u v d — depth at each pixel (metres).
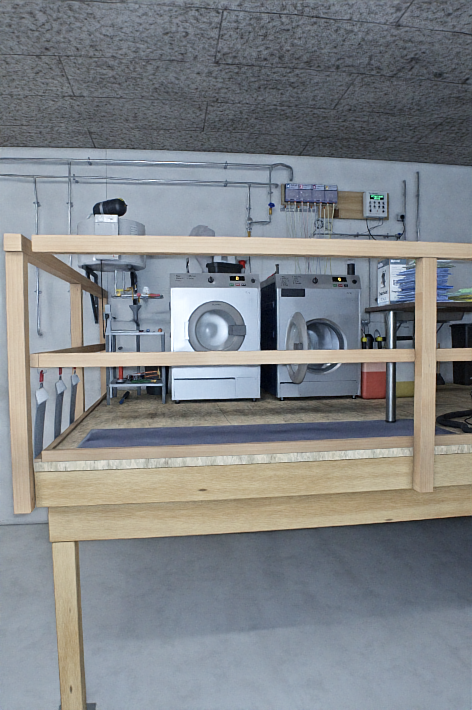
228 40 2.856
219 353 2.140
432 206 5.026
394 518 2.342
